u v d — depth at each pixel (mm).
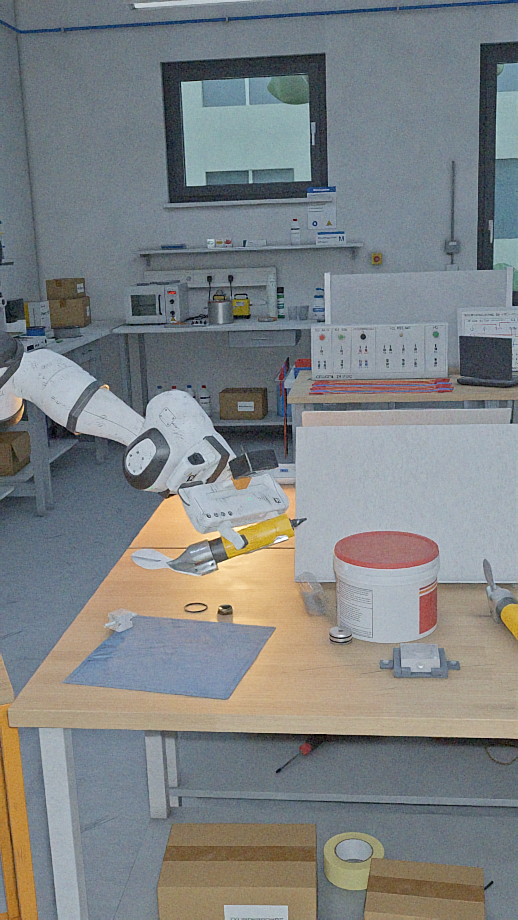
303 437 1988
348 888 1989
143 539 2249
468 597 1831
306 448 1982
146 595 1902
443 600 1821
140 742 3021
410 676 1517
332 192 7047
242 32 6855
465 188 6942
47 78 7078
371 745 2536
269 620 1759
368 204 7043
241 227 7182
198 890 1806
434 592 1671
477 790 2319
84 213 7285
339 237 6947
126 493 5904
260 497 1607
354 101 6883
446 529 1908
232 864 1865
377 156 6956
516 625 1612
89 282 7407
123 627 1731
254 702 1457
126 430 1802
